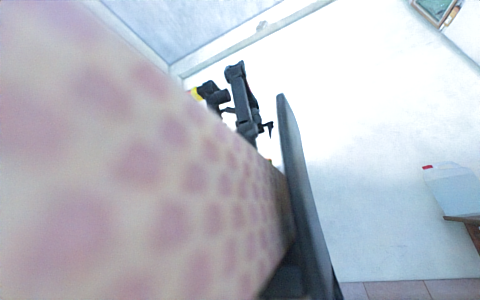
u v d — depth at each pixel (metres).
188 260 0.141
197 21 2.128
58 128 0.085
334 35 1.711
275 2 2.070
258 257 0.275
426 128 1.133
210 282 0.158
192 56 2.456
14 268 0.059
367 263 1.012
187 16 2.061
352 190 1.175
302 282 0.342
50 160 0.078
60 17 0.107
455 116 1.095
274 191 0.527
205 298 0.147
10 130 0.069
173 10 1.982
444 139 1.076
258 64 2.001
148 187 0.126
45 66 0.089
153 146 0.142
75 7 0.118
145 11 1.949
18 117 0.072
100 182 0.096
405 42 1.397
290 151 0.443
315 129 1.438
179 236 0.140
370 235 1.052
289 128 0.484
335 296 0.562
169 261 0.125
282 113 0.493
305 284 0.342
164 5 1.925
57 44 0.099
